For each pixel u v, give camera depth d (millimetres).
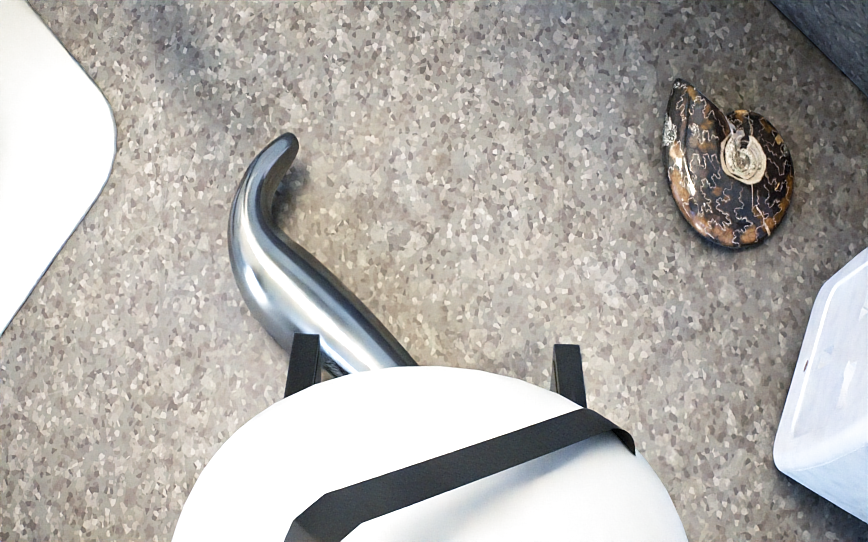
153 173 363
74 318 354
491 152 355
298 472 140
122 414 347
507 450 132
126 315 353
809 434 292
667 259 343
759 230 336
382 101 361
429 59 363
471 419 144
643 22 360
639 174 350
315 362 180
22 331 355
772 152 340
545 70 359
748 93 352
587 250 346
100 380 349
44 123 368
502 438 135
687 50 357
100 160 363
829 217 342
